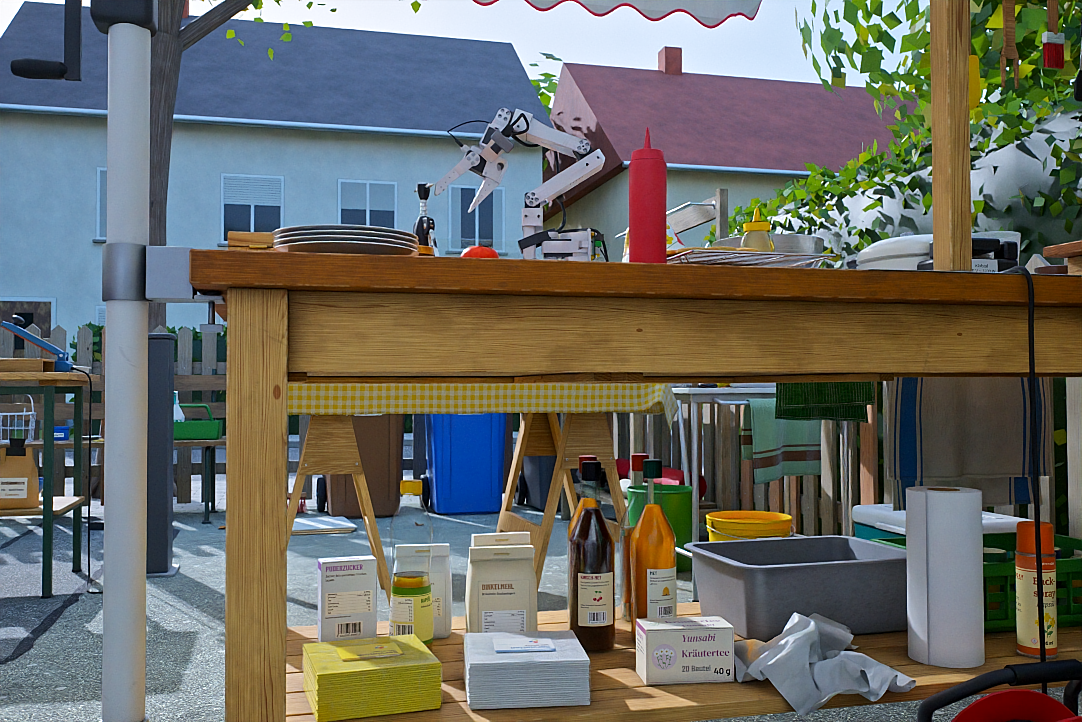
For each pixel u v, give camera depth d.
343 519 5.242
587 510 1.580
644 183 1.355
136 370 1.179
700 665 1.390
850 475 3.563
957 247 1.379
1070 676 1.235
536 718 1.244
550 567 3.945
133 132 1.183
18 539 4.718
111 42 1.187
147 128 1.201
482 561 1.540
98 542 4.623
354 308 1.218
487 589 1.510
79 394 3.889
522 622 1.515
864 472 3.477
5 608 3.227
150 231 6.829
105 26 1.191
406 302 1.234
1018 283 1.397
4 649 2.716
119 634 1.163
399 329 1.231
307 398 2.896
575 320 1.288
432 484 5.720
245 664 1.153
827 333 1.379
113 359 1.172
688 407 5.009
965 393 2.164
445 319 1.246
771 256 1.366
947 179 1.383
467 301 1.254
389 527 5.103
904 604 1.672
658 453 5.396
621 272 1.250
